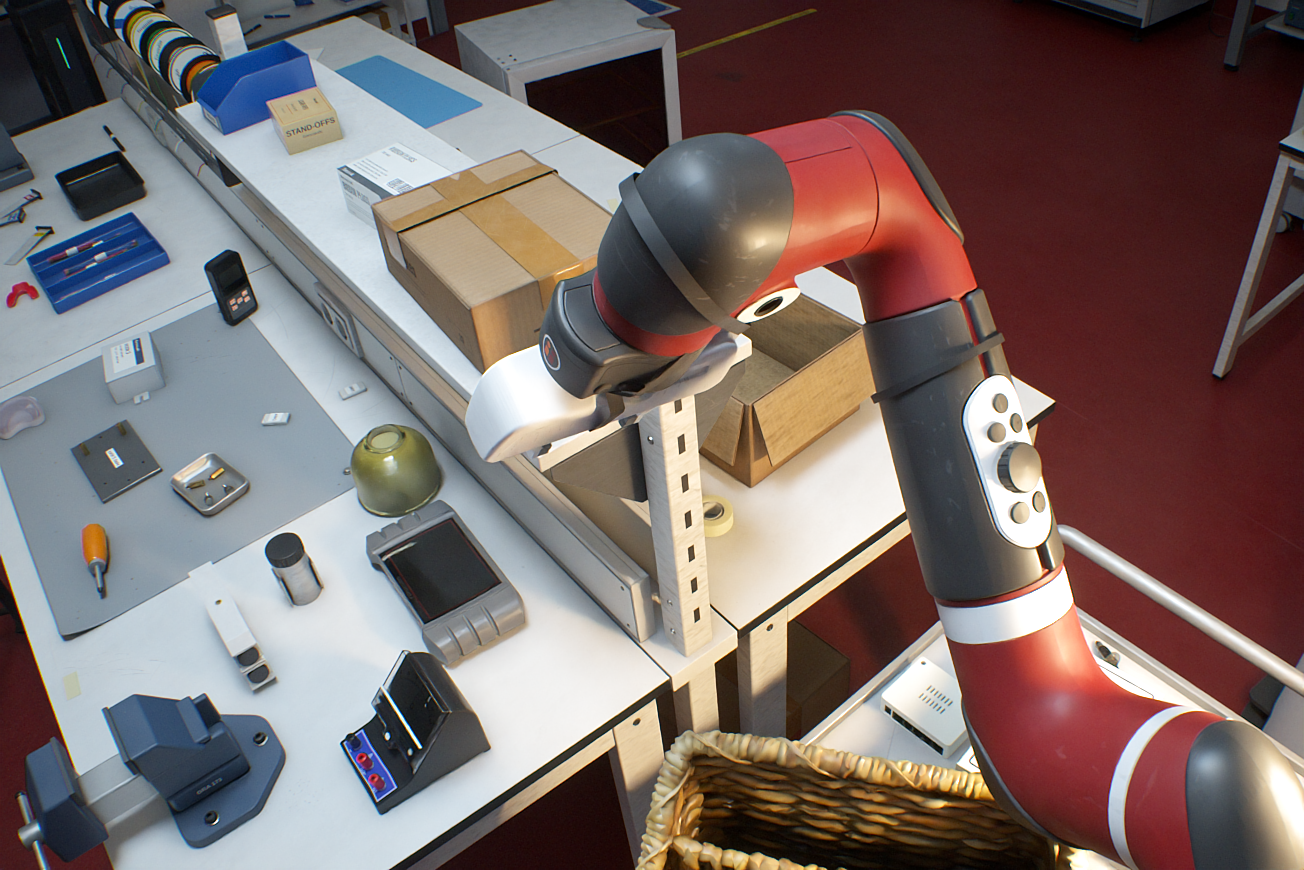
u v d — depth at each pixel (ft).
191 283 5.974
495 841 6.422
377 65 8.346
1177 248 11.113
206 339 5.511
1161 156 12.729
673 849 2.767
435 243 3.374
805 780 2.838
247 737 3.577
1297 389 9.269
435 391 4.530
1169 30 16.009
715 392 3.368
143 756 3.085
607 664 3.822
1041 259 11.028
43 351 5.550
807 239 1.871
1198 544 7.947
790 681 6.069
